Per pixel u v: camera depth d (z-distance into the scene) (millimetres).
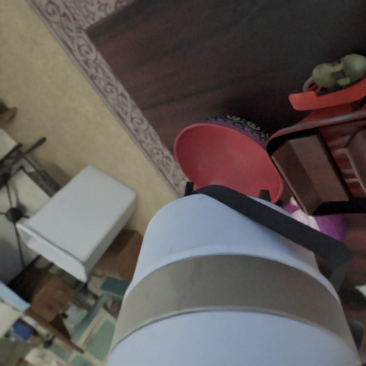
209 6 294
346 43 261
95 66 1366
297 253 135
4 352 4370
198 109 386
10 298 1851
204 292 96
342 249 120
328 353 87
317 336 89
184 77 363
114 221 1860
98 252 1871
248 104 347
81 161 2046
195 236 133
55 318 2131
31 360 4307
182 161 380
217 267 103
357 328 435
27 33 1439
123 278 2304
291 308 93
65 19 1263
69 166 2180
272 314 91
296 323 90
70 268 1940
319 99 230
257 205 146
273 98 327
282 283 100
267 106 337
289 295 97
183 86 373
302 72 295
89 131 1755
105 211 1871
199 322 89
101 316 4764
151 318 97
